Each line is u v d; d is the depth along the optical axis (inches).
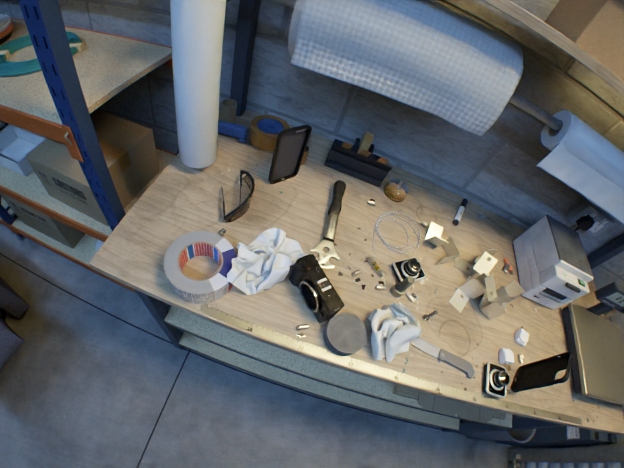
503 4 12.50
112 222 29.84
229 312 20.99
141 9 26.45
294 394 50.00
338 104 31.21
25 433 34.29
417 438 49.74
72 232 46.87
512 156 29.12
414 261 25.61
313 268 21.38
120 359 45.55
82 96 17.80
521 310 27.88
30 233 47.47
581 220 29.62
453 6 19.99
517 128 26.44
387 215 30.03
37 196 33.75
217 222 24.86
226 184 27.35
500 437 42.85
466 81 19.37
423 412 47.64
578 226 30.03
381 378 20.93
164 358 47.82
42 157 28.35
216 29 16.35
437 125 29.55
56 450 34.68
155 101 37.00
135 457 37.97
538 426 32.07
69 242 46.87
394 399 35.58
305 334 21.47
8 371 38.17
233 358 45.94
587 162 19.42
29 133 36.18
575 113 22.73
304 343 21.05
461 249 30.35
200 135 23.02
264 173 29.25
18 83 20.83
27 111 19.19
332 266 25.09
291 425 46.89
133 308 50.93
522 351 25.06
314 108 32.44
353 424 49.14
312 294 22.29
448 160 32.48
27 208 40.42
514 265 31.39
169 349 48.88
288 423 46.98
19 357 40.01
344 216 28.64
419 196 33.28
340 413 49.80
